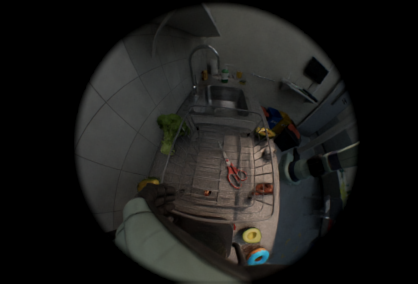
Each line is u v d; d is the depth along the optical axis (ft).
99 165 0.204
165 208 0.259
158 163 0.940
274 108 4.217
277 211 0.646
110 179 0.291
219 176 0.840
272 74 2.404
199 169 0.936
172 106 1.259
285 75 2.158
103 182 0.213
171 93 1.116
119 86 0.273
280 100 3.544
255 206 0.717
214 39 1.493
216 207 0.727
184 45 0.801
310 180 3.138
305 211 2.158
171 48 0.598
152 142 0.922
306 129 4.332
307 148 1.114
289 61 1.474
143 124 0.714
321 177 2.876
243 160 1.001
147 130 0.799
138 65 0.343
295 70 1.680
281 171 1.390
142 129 0.712
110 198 0.234
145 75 0.495
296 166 1.094
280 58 1.561
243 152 1.055
